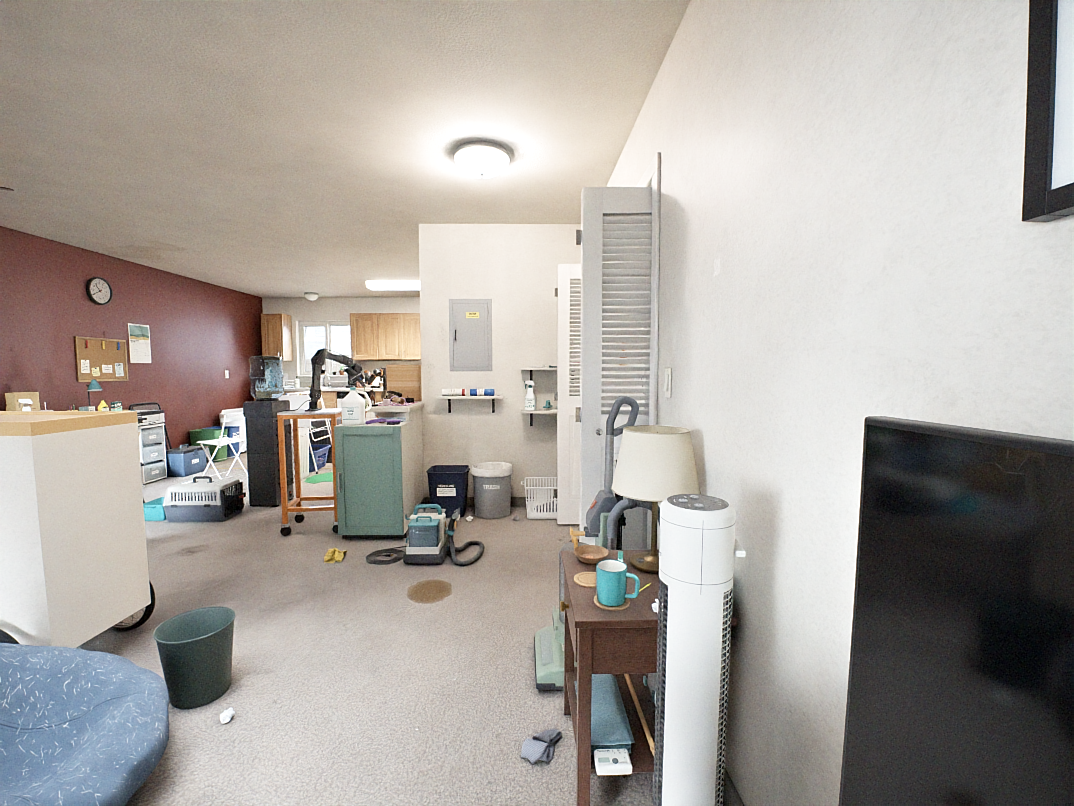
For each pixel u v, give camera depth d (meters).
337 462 3.218
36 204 3.348
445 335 4.021
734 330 1.247
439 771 1.383
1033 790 0.308
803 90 0.922
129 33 1.655
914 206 0.660
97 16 1.567
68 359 4.441
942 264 0.616
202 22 1.614
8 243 3.883
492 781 1.349
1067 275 0.468
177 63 1.832
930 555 0.396
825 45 0.850
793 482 0.973
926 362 0.644
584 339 2.044
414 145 2.561
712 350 1.394
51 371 4.272
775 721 1.035
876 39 0.724
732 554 0.849
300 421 5.336
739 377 1.219
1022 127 0.509
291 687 1.753
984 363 0.559
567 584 1.357
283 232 4.160
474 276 3.989
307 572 2.770
